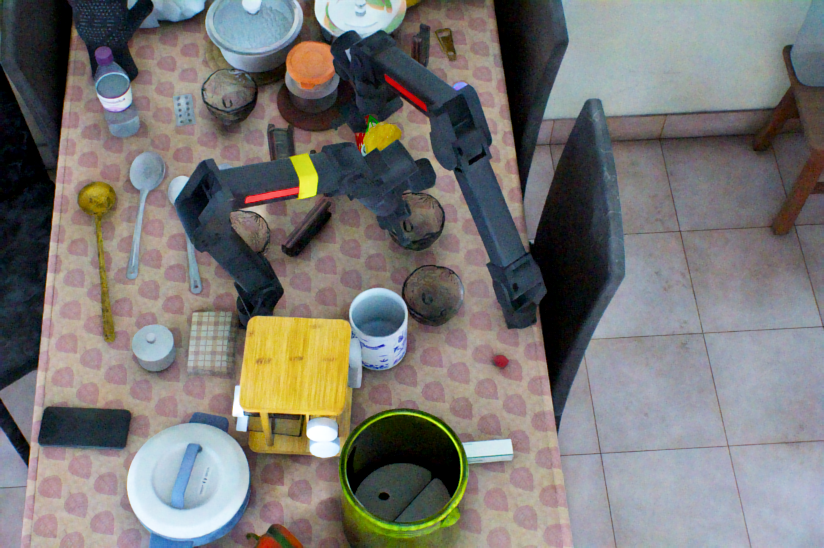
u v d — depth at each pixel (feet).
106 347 7.092
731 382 9.697
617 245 6.766
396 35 7.936
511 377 6.987
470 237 7.485
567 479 9.273
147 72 8.174
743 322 9.980
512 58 8.513
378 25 7.843
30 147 8.658
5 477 9.289
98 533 6.509
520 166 8.630
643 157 10.854
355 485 6.586
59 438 6.762
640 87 10.379
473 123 6.561
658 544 9.007
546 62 7.731
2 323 8.291
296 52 7.784
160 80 8.138
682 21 9.702
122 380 6.981
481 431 6.812
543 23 7.796
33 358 8.201
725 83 10.402
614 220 6.855
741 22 9.754
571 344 7.375
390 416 6.107
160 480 6.375
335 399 6.247
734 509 9.147
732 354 9.827
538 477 6.670
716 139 10.957
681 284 10.169
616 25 9.695
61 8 8.559
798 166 10.800
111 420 6.818
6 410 8.471
